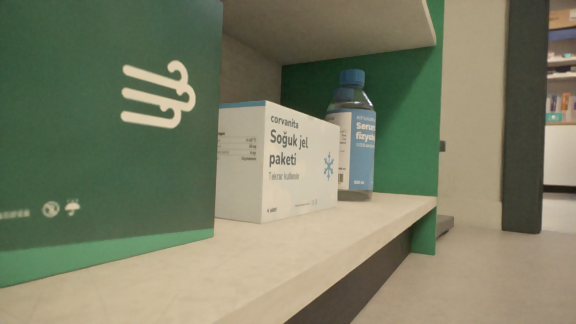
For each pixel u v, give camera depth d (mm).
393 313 398
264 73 800
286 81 861
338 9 551
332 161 404
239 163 287
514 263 650
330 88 802
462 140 1103
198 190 204
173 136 186
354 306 377
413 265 607
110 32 152
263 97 799
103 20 149
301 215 336
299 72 843
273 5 546
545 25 1004
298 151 327
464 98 1103
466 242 833
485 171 1070
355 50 736
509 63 1030
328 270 182
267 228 258
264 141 275
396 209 423
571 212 1685
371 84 755
